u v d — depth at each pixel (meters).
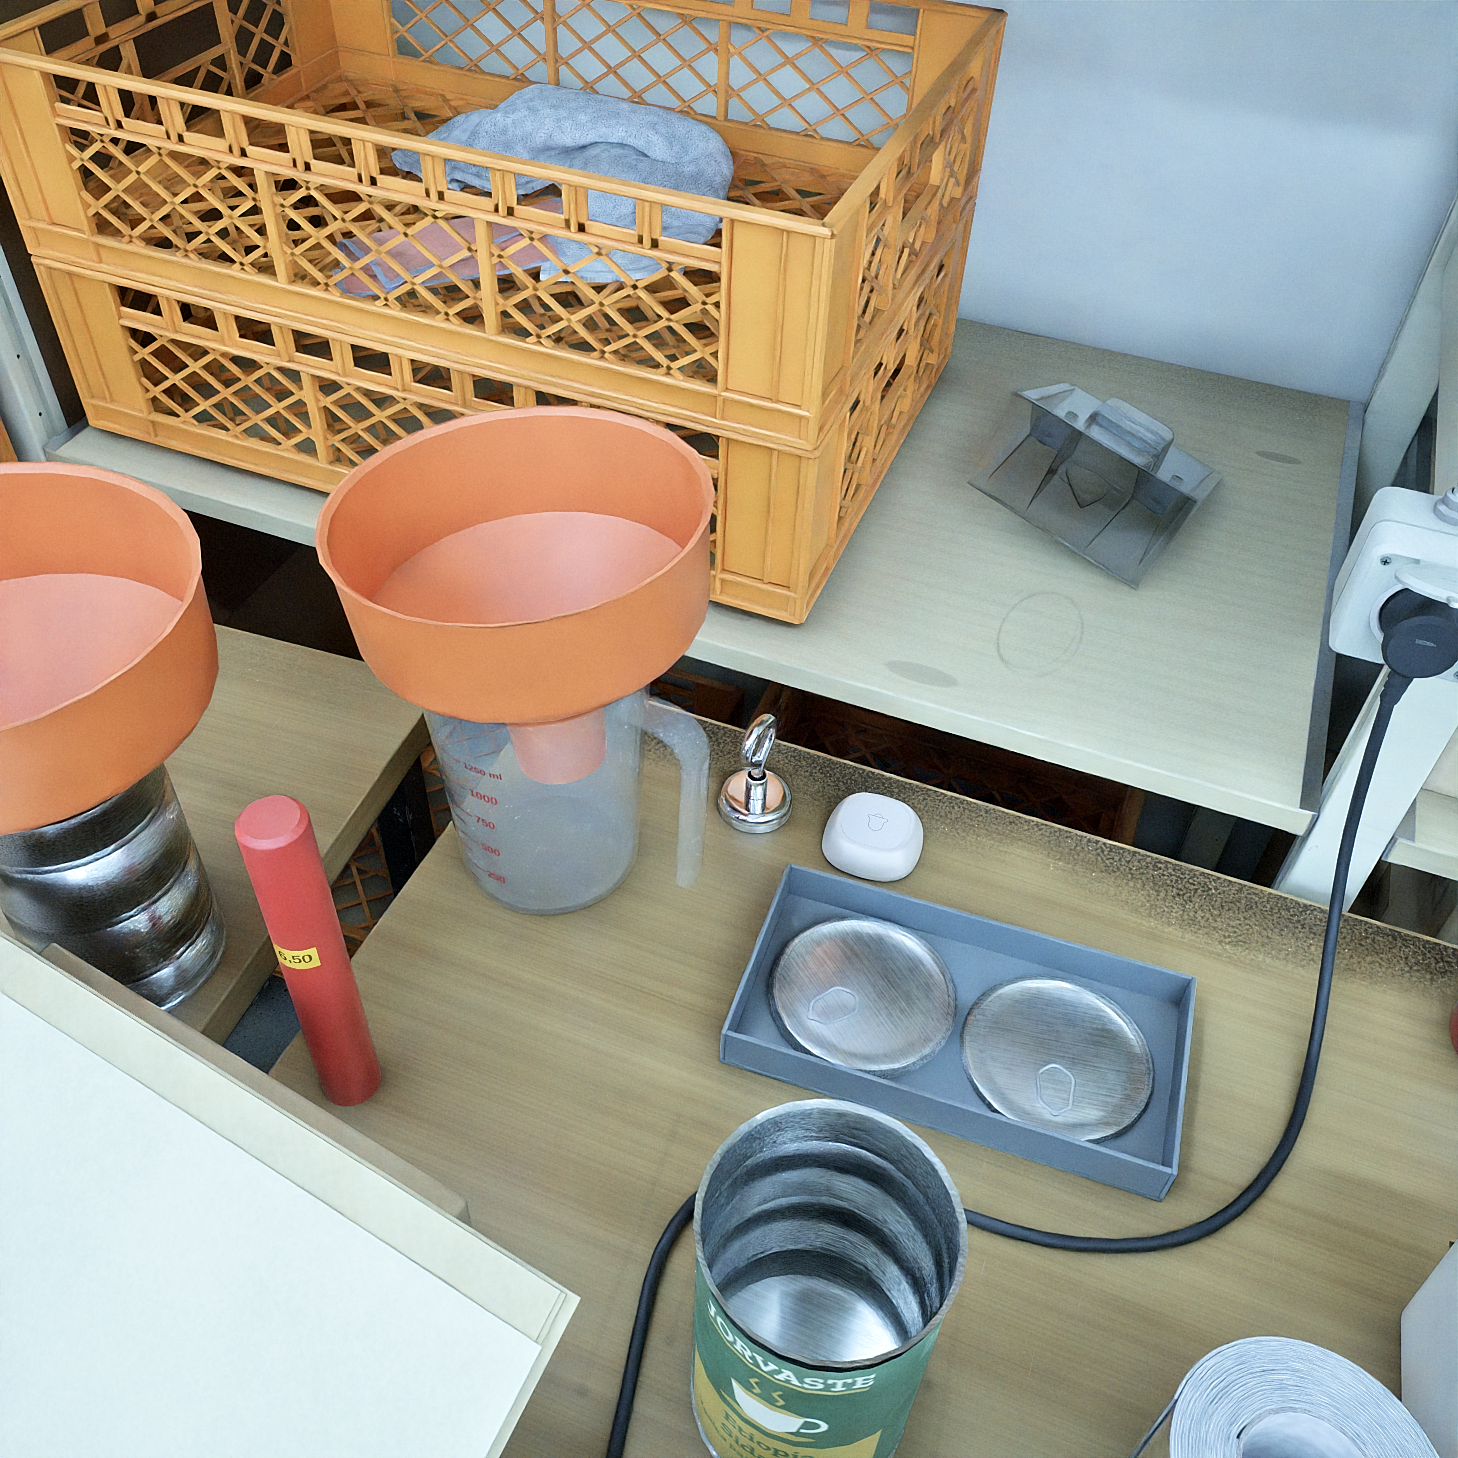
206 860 0.831
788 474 0.854
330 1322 0.518
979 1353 0.638
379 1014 0.758
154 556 0.678
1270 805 0.841
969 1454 0.607
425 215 1.031
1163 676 0.919
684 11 1.076
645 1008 0.766
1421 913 1.029
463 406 0.913
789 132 1.111
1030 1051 0.747
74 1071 0.578
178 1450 0.514
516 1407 0.500
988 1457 0.607
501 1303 0.509
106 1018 0.585
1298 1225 0.688
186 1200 0.547
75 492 0.667
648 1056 0.744
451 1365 0.504
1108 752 0.866
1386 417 1.146
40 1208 0.559
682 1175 0.696
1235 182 1.129
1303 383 1.218
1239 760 0.865
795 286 0.765
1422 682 0.744
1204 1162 0.711
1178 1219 0.688
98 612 0.700
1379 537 0.647
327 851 0.841
